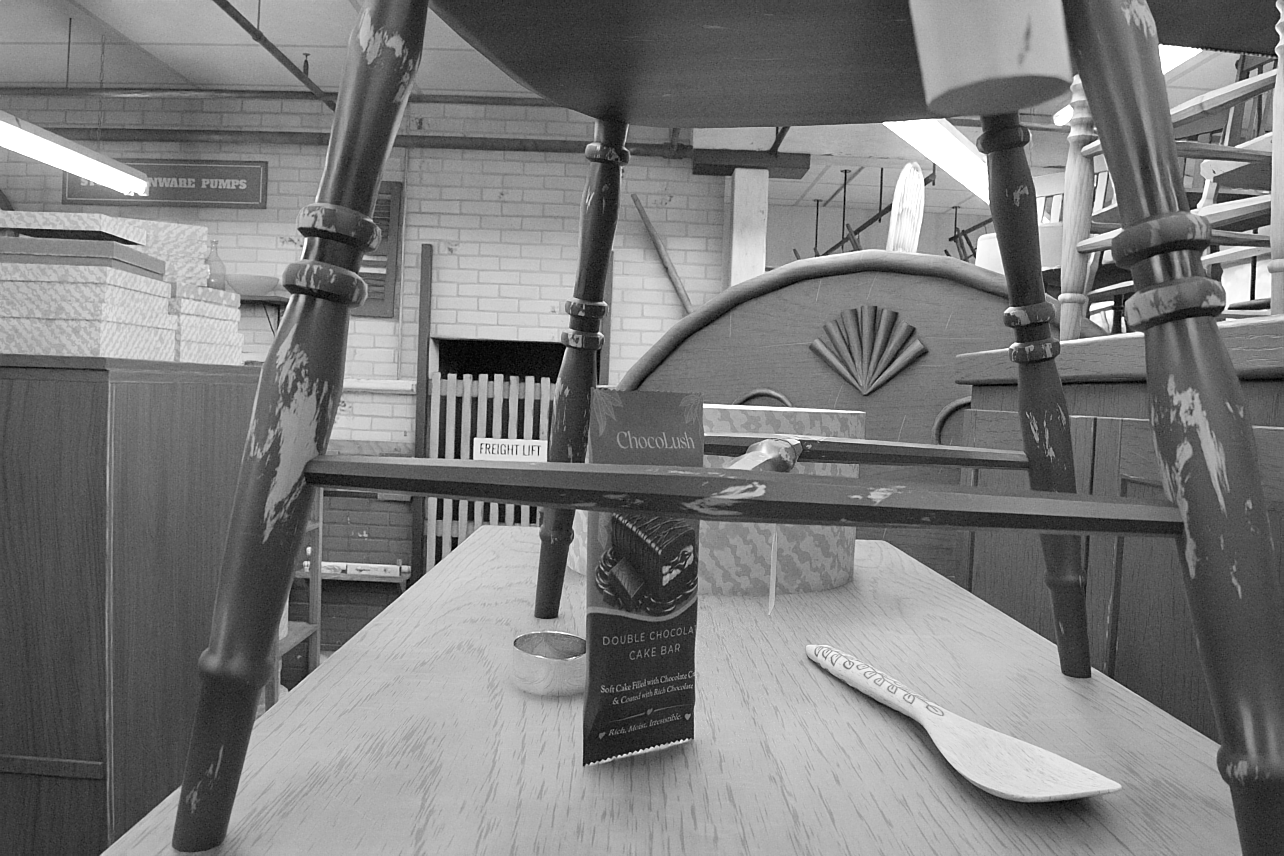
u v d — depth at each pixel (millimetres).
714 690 630
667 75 613
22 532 2204
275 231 5146
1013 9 173
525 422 5143
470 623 781
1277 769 311
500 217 5148
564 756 505
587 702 494
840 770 499
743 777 486
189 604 2644
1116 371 990
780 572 942
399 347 5142
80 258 2231
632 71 607
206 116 5120
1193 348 334
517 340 5206
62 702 2220
